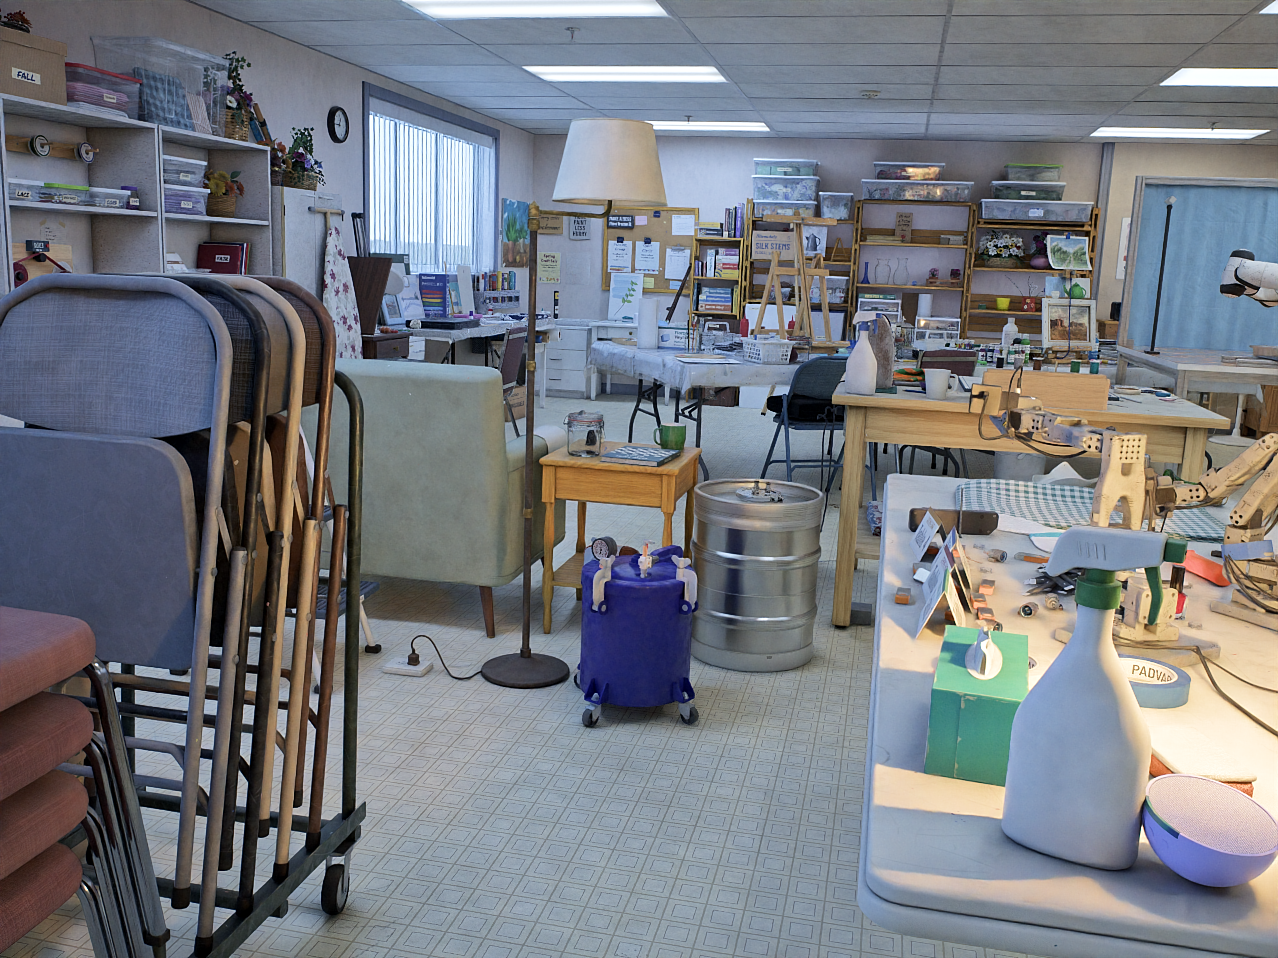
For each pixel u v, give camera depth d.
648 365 5.891
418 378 3.328
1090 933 0.818
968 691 1.012
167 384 1.654
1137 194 5.892
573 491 3.514
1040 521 2.086
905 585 1.661
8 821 1.232
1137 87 6.464
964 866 0.874
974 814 0.959
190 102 4.893
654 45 5.816
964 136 9.064
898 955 1.979
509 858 2.252
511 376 6.350
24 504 1.651
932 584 1.597
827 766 2.729
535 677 3.180
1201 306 5.981
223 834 1.720
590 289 10.255
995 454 6.072
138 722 2.824
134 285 1.652
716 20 5.171
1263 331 5.938
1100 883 0.856
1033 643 1.418
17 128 4.220
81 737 1.293
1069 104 7.195
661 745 2.813
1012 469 5.976
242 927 1.685
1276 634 1.490
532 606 3.904
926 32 5.243
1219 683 1.299
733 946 1.988
